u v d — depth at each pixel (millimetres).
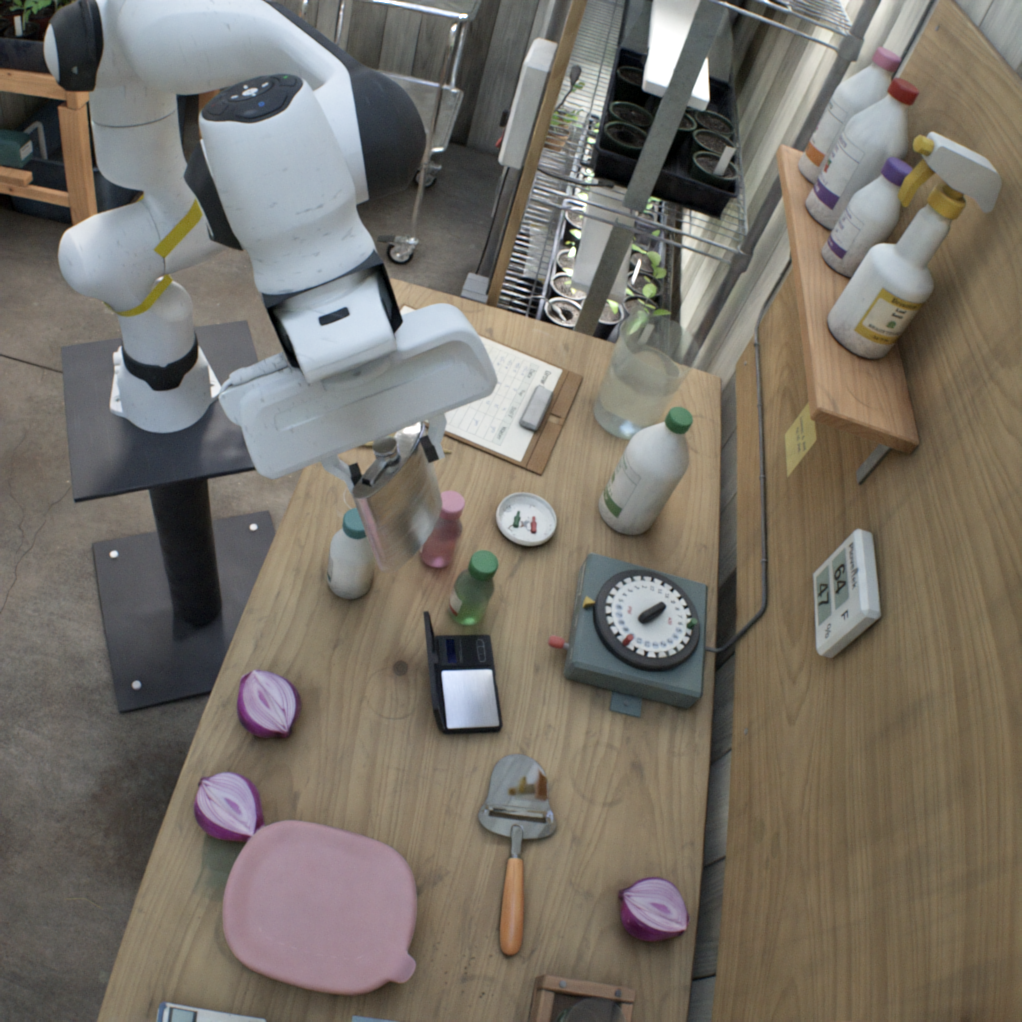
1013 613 528
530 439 1229
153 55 637
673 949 841
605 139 1429
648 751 981
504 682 994
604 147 1439
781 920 702
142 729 1689
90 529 1937
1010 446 580
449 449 1189
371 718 930
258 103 469
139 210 1014
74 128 2010
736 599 1079
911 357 776
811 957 630
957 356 688
